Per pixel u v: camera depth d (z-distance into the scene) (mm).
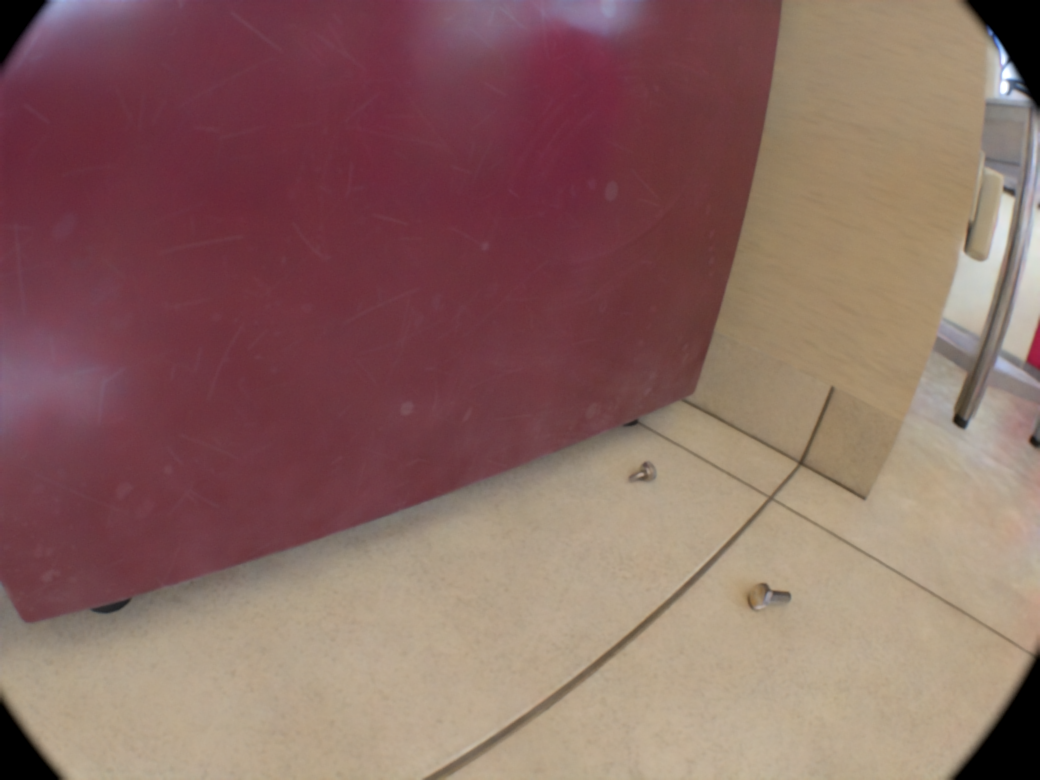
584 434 410
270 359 205
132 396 165
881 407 447
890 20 333
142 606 224
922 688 234
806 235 478
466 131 222
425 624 272
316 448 240
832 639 286
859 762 190
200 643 218
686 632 291
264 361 203
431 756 196
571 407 380
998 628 277
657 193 346
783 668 264
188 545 206
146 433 175
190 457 193
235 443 207
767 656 273
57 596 158
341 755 186
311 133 175
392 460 279
